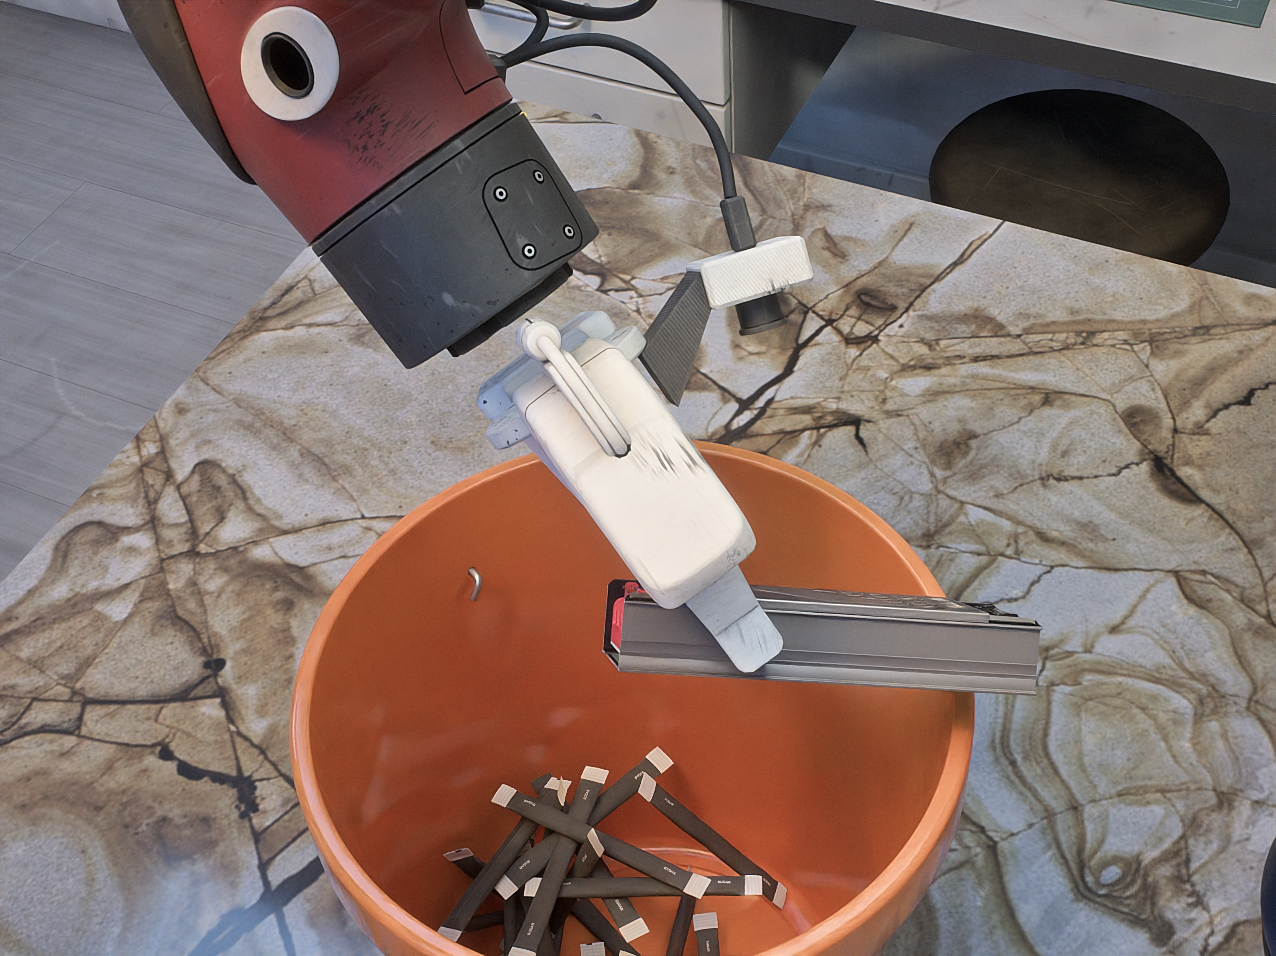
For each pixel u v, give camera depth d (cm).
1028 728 98.0
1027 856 92.6
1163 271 122.7
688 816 87.6
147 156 267.3
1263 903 84.1
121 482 114.3
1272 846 85.7
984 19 147.3
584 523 78.5
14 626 106.7
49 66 285.0
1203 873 91.4
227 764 99.2
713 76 165.2
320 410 117.8
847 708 79.5
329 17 50.4
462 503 75.0
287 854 95.1
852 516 72.9
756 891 81.8
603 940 89.5
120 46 287.9
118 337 240.1
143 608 107.1
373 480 113.3
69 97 278.9
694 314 58.8
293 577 108.2
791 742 84.7
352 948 91.1
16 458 225.6
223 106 54.6
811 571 76.8
